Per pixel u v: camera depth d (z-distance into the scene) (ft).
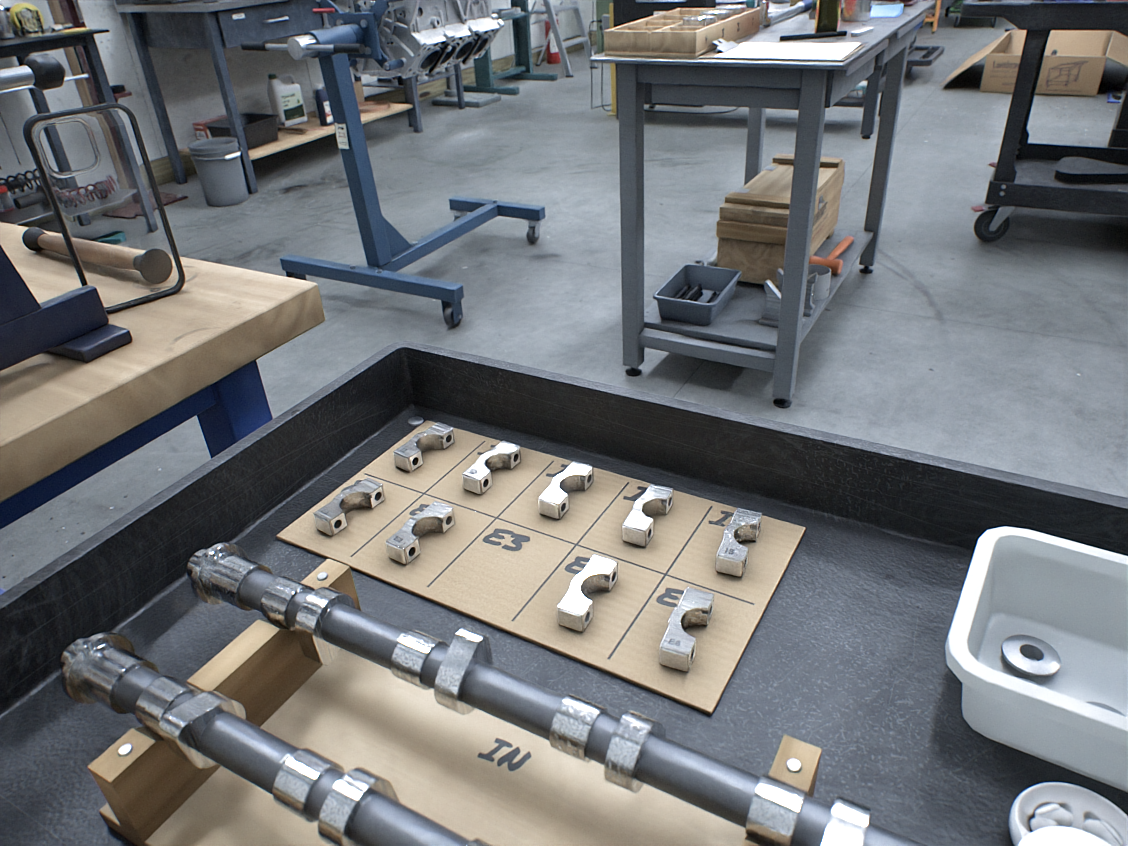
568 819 1.376
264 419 2.653
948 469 1.862
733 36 6.752
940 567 1.895
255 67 16.363
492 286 10.169
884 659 1.677
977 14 9.323
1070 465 6.427
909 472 1.912
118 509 6.606
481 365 2.421
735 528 1.950
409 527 2.019
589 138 16.500
